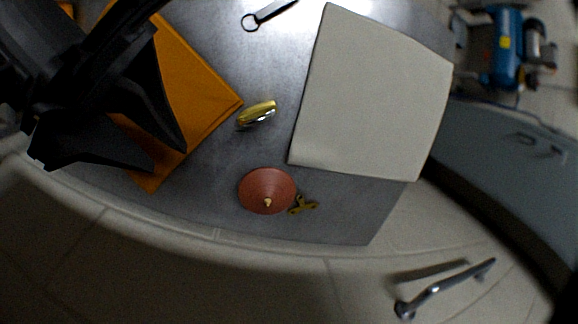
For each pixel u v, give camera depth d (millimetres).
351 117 273
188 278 233
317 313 219
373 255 367
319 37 234
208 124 262
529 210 262
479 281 238
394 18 224
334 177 308
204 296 213
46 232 169
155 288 196
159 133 105
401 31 231
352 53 242
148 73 105
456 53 995
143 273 210
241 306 213
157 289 196
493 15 531
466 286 239
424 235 466
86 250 193
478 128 646
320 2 220
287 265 308
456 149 782
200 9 220
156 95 113
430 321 177
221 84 243
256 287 251
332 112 270
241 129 277
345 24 228
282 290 254
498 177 479
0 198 135
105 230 246
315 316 213
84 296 129
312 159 283
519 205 324
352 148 289
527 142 336
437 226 531
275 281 269
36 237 148
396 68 248
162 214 338
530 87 370
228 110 262
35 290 82
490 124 568
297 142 280
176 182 303
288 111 271
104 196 313
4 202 139
